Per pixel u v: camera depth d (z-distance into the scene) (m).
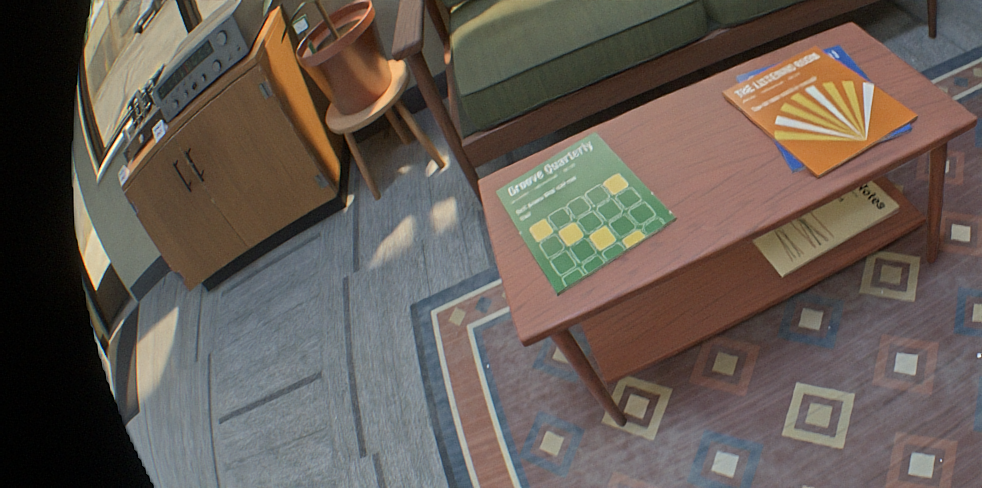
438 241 1.497
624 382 1.163
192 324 1.290
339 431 1.069
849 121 1.008
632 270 0.851
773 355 1.181
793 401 1.104
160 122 0.992
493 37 1.400
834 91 1.068
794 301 1.268
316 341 1.265
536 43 1.339
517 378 1.181
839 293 1.269
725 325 1.069
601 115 1.798
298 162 1.392
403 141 1.815
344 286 1.403
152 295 1.390
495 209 0.967
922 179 1.471
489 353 1.229
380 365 1.214
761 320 1.243
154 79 1.041
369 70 1.404
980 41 1.867
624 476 1.014
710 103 1.099
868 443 1.023
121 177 0.891
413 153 1.792
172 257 1.174
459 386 1.168
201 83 1.075
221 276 1.427
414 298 1.361
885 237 1.168
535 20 1.423
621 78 1.448
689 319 1.083
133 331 1.206
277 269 1.469
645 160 1.011
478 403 1.137
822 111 1.033
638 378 1.168
